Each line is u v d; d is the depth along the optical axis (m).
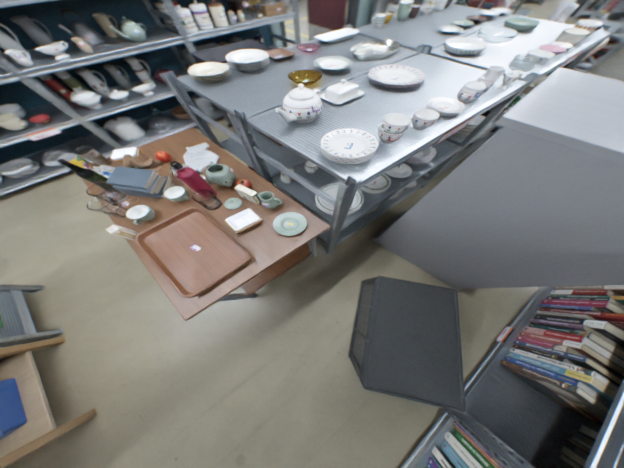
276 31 2.520
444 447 0.765
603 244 0.556
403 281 1.009
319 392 1.090
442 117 0.775
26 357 1.056
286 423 1.026
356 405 1.061
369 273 1.435
